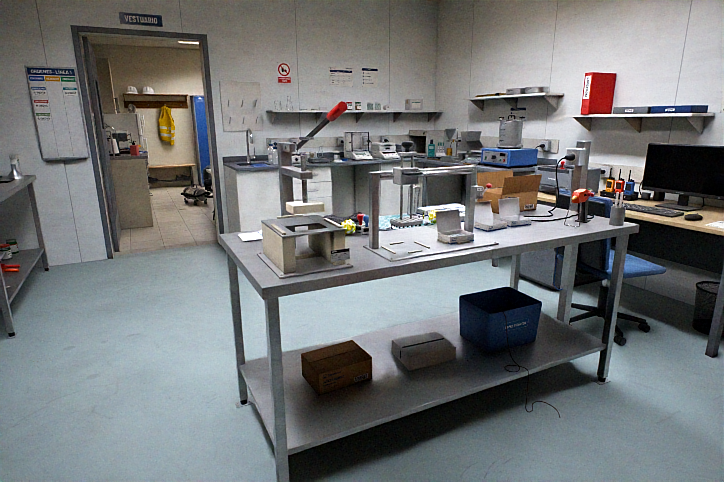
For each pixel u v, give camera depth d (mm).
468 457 1863
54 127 4108
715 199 3131
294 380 2023
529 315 2277
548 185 3686
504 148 4153
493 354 2233
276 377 1502
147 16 4239
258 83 4803
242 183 4330
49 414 2154
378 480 1748
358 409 1819
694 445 1921
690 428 2026
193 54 9107
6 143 3993
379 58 5360
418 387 1964
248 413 2151
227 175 4692
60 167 4210
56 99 4067
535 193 2473
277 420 1542
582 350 2265
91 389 2352
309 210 1505
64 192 4269
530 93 4144
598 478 1750
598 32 3742
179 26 4375
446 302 3427
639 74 3487
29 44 3908
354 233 2018
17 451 1915
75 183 4291
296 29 4864
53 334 2959
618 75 3636
